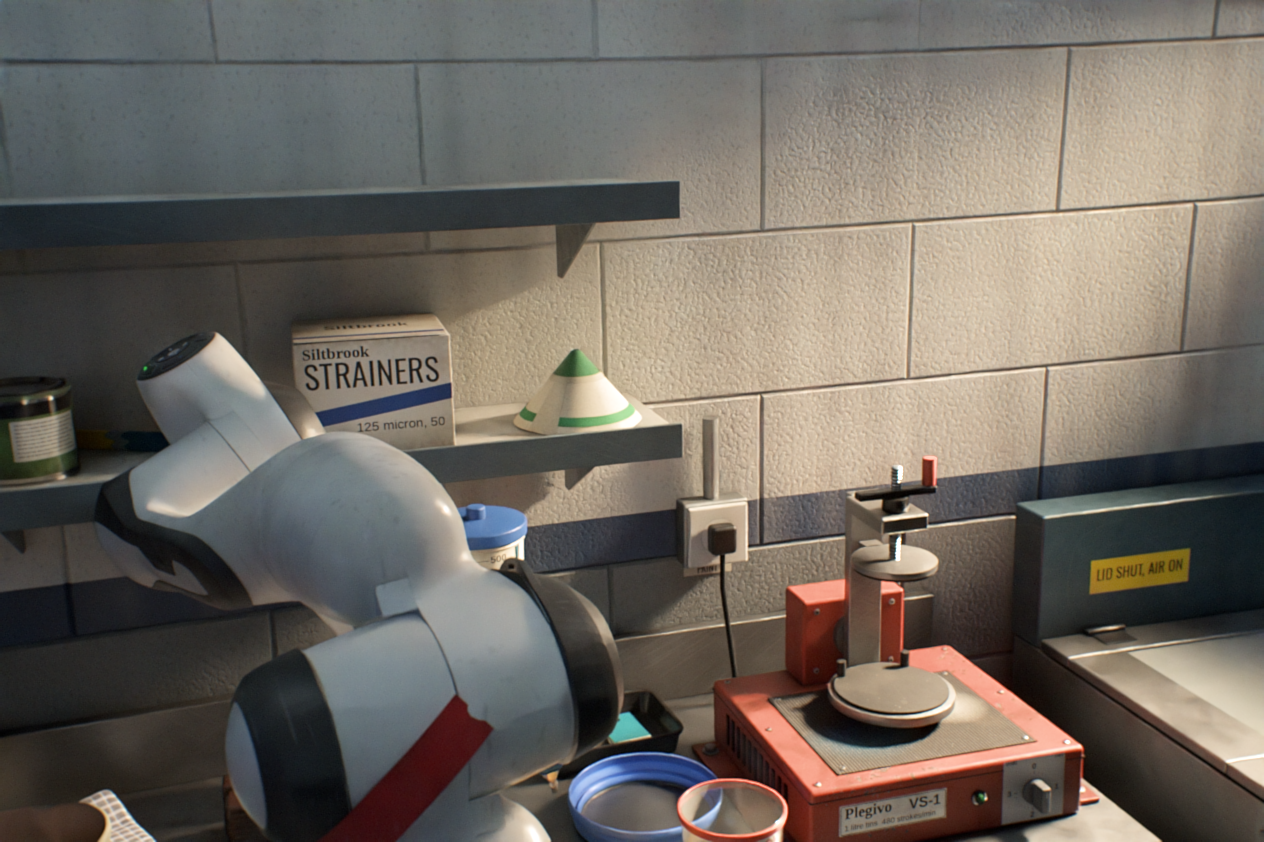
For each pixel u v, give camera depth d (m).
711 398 1.862
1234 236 2.044
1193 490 2.050
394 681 0.728
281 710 0.711
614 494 1.849
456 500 1.784
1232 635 2.002
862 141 1.834
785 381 1.885
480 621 0.764
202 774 1.748
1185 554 2.032
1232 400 2.116
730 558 1.874
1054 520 1.951
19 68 1.523
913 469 1.980
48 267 1.578
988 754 1.592
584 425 1.613
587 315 1.777
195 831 1.636
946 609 2.055
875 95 1.824
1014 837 1.584
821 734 1.637
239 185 1.614
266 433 1.062
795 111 1.796
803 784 1.534
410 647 0.743
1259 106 2.002
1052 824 1.610
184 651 1.726
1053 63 1.890
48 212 1.358
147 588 1.694
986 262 1.934
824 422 1.919
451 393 1.563
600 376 1.655
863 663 1.745
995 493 2.032
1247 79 1.986
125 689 1.717
